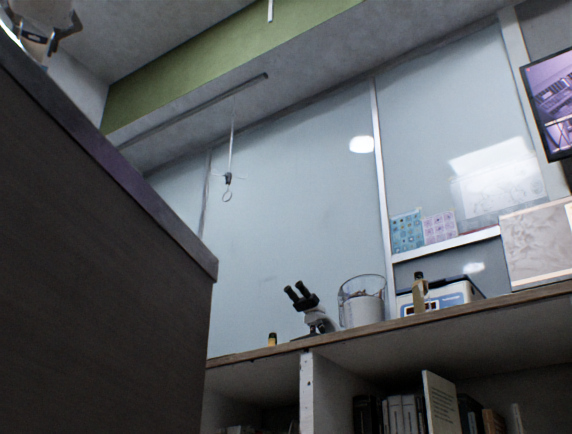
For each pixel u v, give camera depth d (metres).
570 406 1.888
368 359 1.958
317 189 3.040
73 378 0.674
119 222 0.821
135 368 0.800
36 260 0.648
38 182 0.672
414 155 2.775
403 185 2.730
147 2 3.431
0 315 0.585
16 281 0.613
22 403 0.594
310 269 2.819
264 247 3.067
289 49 3.082
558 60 2.304
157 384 0.847
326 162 3.094
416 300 1.853
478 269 2.323
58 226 0.693
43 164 0.685
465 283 1.923
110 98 3.913
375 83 3.158
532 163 2.399
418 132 2.826
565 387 1.922
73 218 0.723
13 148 0.642
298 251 2.917
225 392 2.335
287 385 2.237
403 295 2.038
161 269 0.914
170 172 3.897
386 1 2.818
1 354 0.578
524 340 1.783
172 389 0.886
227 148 3.655
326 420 1.831
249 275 3.035
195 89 3.346
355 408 1.979
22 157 0.653
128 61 3.828
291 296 2.356
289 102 3.426
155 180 3.957
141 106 3.612
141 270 0.856
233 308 2.992
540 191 2.323
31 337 0.621
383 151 2.899
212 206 3.474
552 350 1.856
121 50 3.748
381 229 2.686
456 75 2.855
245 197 3.340
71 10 1.042
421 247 2.499
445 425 1.603
